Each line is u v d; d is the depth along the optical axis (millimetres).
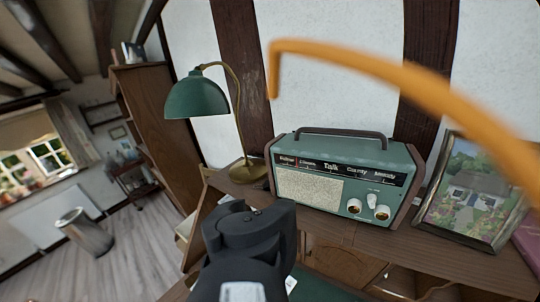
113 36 851
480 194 135
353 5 226
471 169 144
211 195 500
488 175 126
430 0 146
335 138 286
